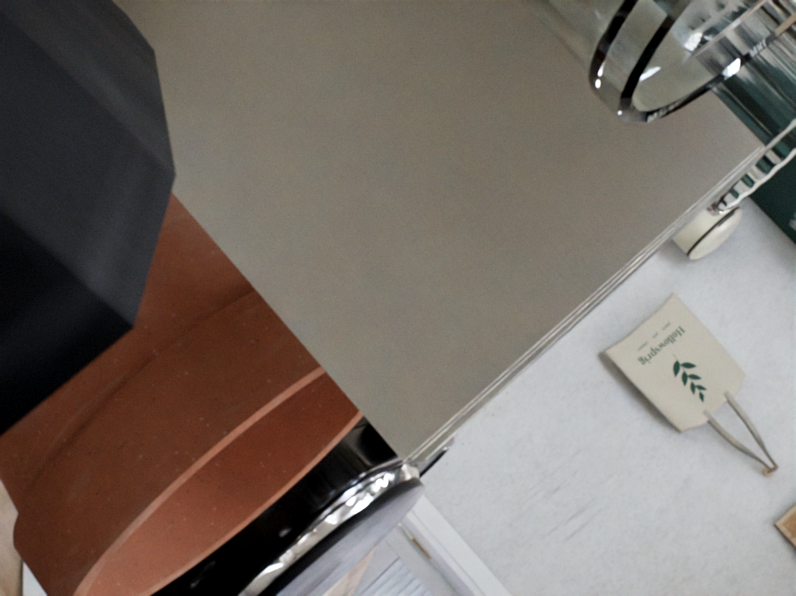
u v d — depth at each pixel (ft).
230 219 0.977
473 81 0.969
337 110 0.978
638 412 18.454
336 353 0.956
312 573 3.146
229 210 0.978
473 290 0.950
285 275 0.967
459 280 0.952
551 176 0.954
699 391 18.362
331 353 0.956
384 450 3.119
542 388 18.427
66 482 1.086
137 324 1.105
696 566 17.874
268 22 0.993
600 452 18.228
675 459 18.299
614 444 18.281
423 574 17.892
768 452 18.457
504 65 0.968
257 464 1.361
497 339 0.944
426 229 0.960
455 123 0.967
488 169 0.960
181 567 1.322
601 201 0.948
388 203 0.965
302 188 0.974
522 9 0.972
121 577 1.277
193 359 1.077
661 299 18.999
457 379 0.944
